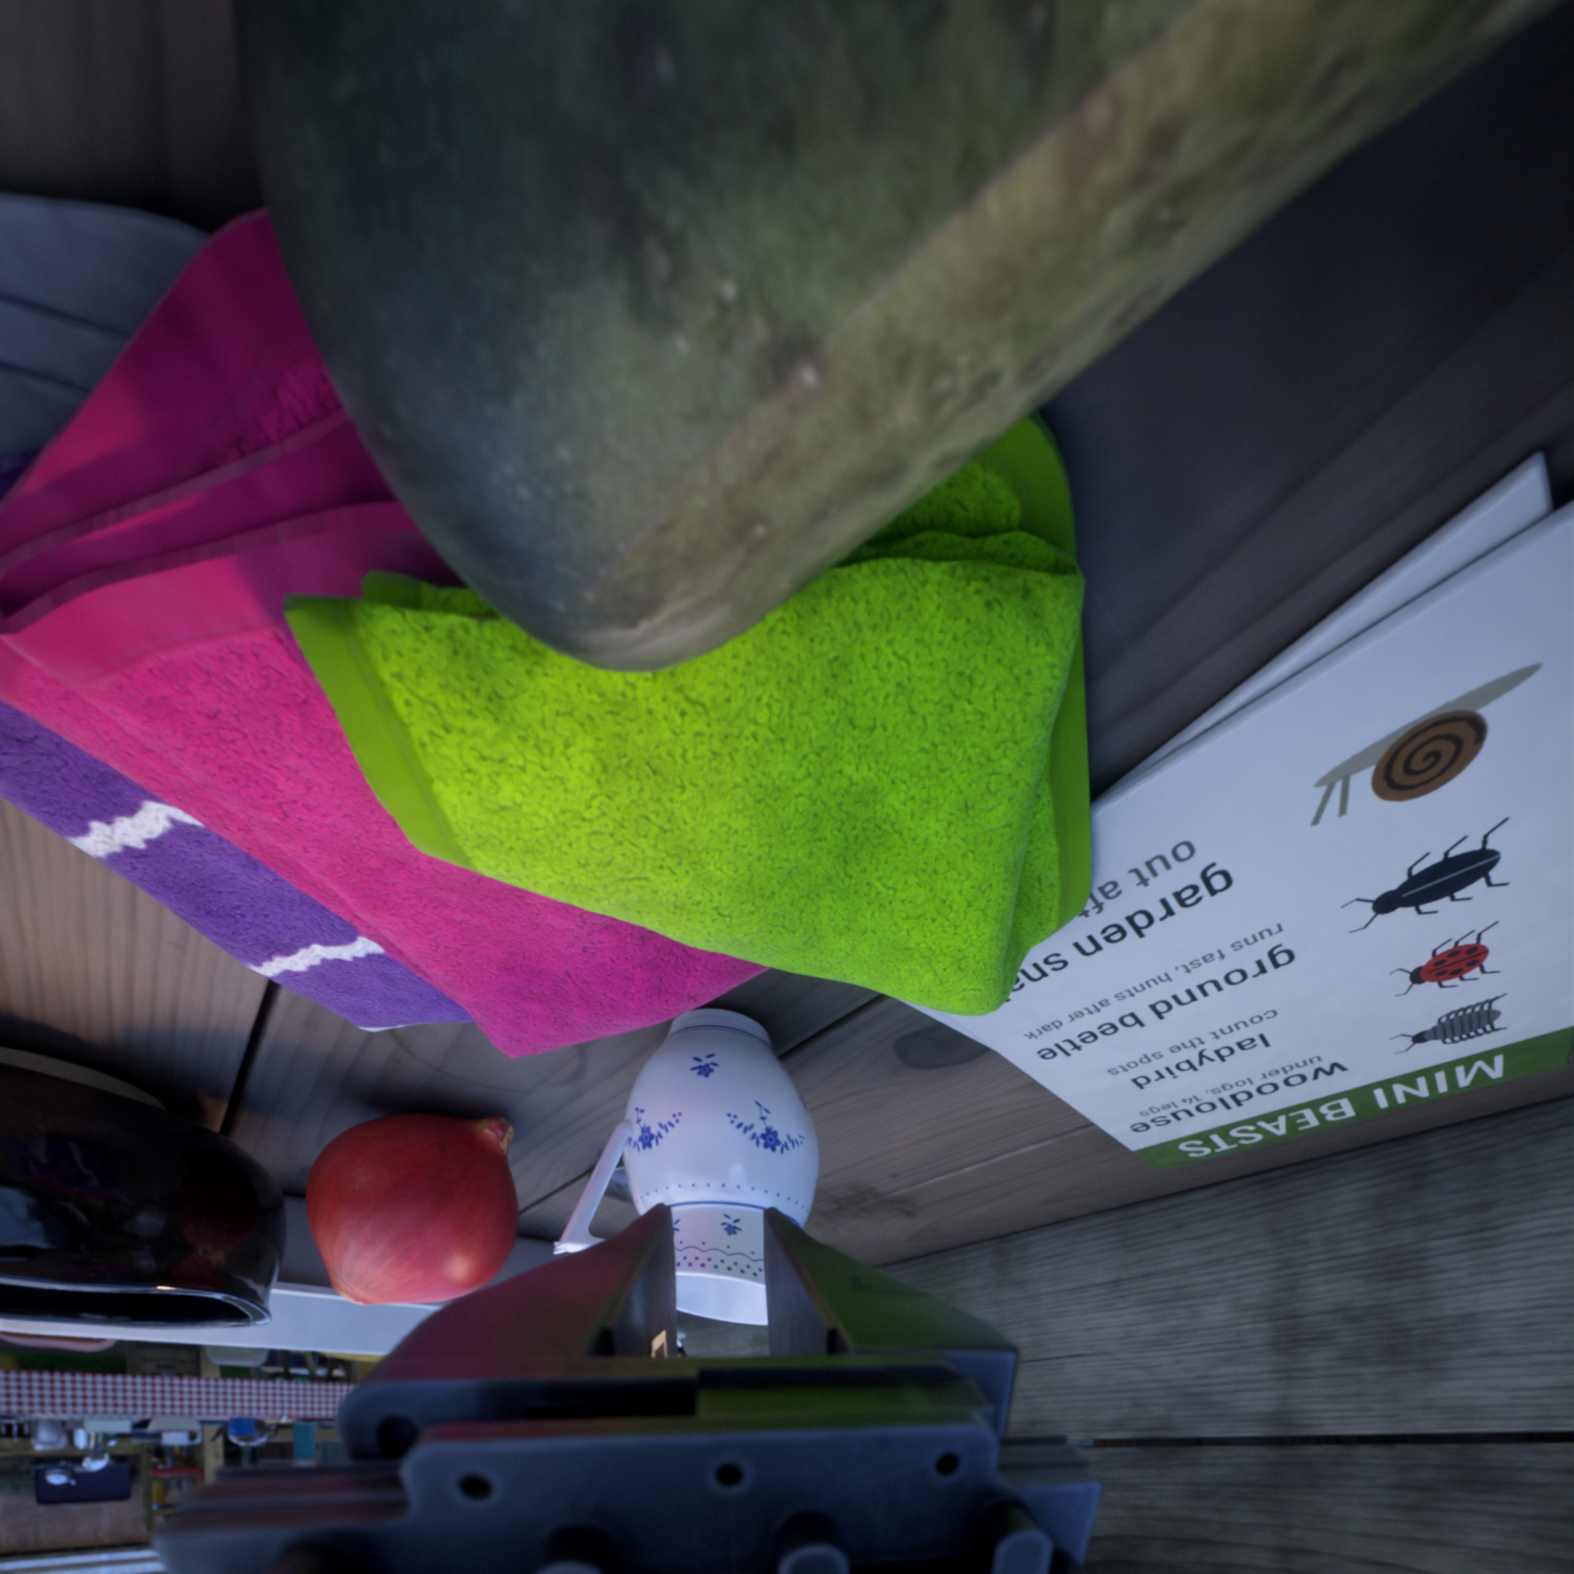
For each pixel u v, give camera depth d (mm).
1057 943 189
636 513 65
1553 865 166
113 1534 7064
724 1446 62
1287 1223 362
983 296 53
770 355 56
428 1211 268
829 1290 97
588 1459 59
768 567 72
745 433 60
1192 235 53
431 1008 195
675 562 69
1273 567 113
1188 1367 397
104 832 138
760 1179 215
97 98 72
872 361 57
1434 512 107
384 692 95
